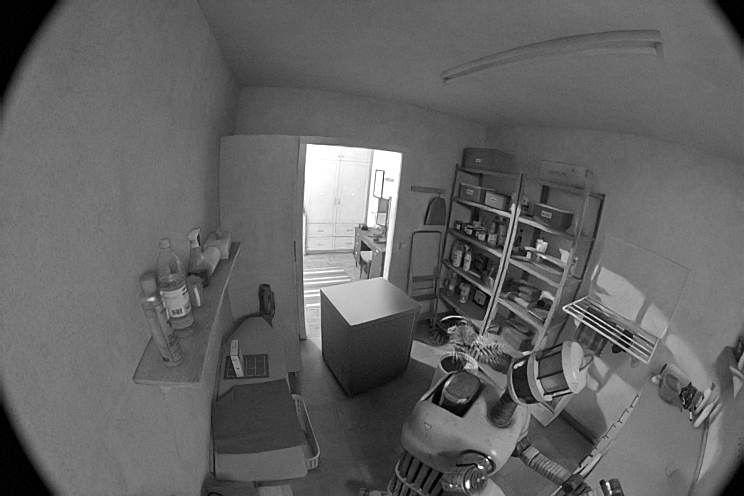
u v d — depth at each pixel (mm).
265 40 884
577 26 456
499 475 1262
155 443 326
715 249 635
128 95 302
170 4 285
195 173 929
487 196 2361
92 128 212
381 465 1386
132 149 387
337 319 1944
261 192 1511
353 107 2060
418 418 675
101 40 127
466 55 987
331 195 4800
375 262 3657
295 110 1882
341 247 5241
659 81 446
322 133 2046
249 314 1744
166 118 543
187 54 540
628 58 456
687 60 219
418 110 2292
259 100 1727
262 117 1793
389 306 2033
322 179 4624
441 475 710
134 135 381
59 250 165
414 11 667
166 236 657
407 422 748
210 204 1229
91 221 260
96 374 215
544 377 472
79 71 113
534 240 2160
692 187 776
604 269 1533
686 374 730
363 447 1523
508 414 592
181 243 800
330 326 2101
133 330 398
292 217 1652
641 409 765
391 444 1571
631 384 1167
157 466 283
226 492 479
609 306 1474
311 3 615
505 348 1868
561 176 1562
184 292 520
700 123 446
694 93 322
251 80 1490
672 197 946
